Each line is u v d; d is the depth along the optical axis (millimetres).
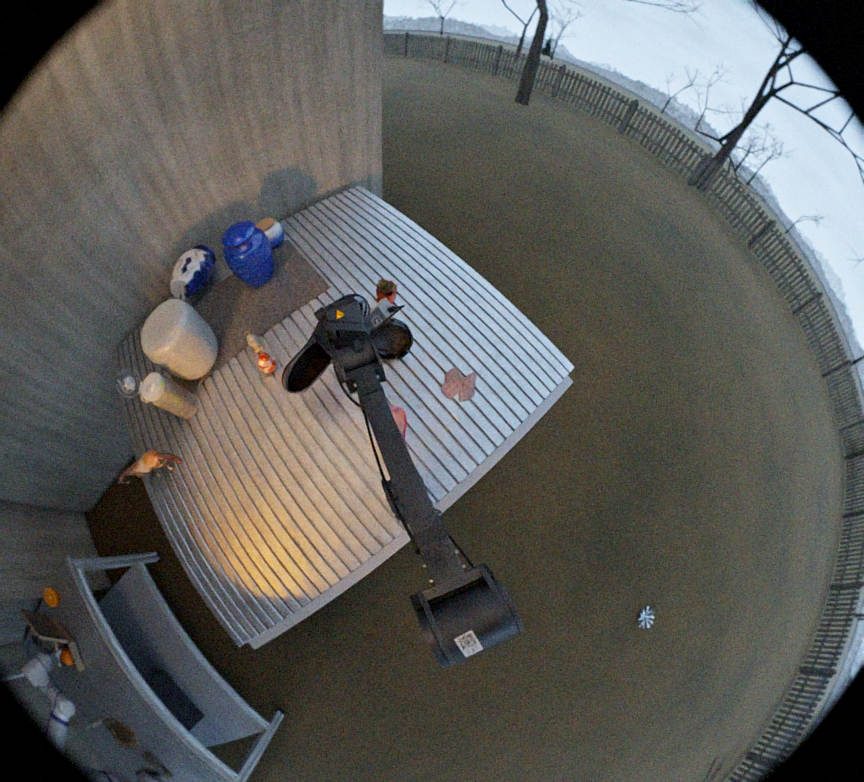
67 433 730
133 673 369
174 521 634
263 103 592
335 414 802
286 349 856
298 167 959
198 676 722
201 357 703
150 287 827
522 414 850
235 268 772
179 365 643
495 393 875
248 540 656
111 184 390
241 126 618
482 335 941
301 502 712
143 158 426
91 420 867
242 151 713
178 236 785
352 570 676
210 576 598
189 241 845
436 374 869
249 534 663
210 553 623
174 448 710
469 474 782
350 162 1116
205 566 606
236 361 827
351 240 1033
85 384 749
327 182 1136
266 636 563
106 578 922
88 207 364
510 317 965
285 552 660
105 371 834
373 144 1097
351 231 1052
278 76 523
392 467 324
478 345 928
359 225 1083
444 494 756
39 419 525
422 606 229
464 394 851
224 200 834
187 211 738
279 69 498
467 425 825
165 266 828
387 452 337
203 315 870
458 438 810
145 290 813
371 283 964
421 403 848
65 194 246
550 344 944
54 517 723
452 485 765
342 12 375
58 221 280
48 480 650
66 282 442
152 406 742
